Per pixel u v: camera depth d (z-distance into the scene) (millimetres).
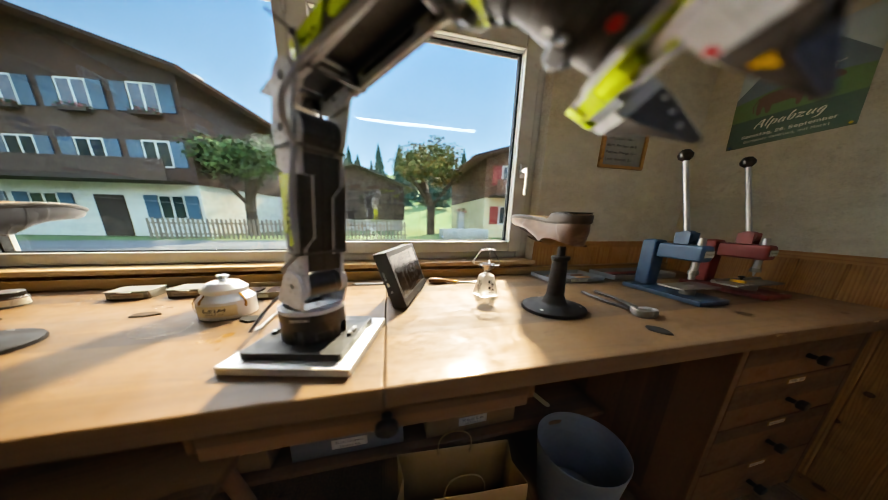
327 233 347
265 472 686
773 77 123
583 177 1006
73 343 408
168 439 268
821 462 808
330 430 370
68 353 379
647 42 143
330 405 304
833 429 783
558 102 902
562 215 526
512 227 1026
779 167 874
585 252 1107
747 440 676
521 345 431
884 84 685
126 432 256
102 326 471
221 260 830
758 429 675
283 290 372
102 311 543
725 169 1013
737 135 973
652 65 159
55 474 392
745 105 946
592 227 1081
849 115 738
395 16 227
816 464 817
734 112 981
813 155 803
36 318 501
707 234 1077
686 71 989
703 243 677
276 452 730
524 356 396
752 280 796
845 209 750
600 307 632
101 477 393
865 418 730
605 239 1114
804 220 825
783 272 873
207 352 389
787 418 699
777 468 775
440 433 812
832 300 732
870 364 719
